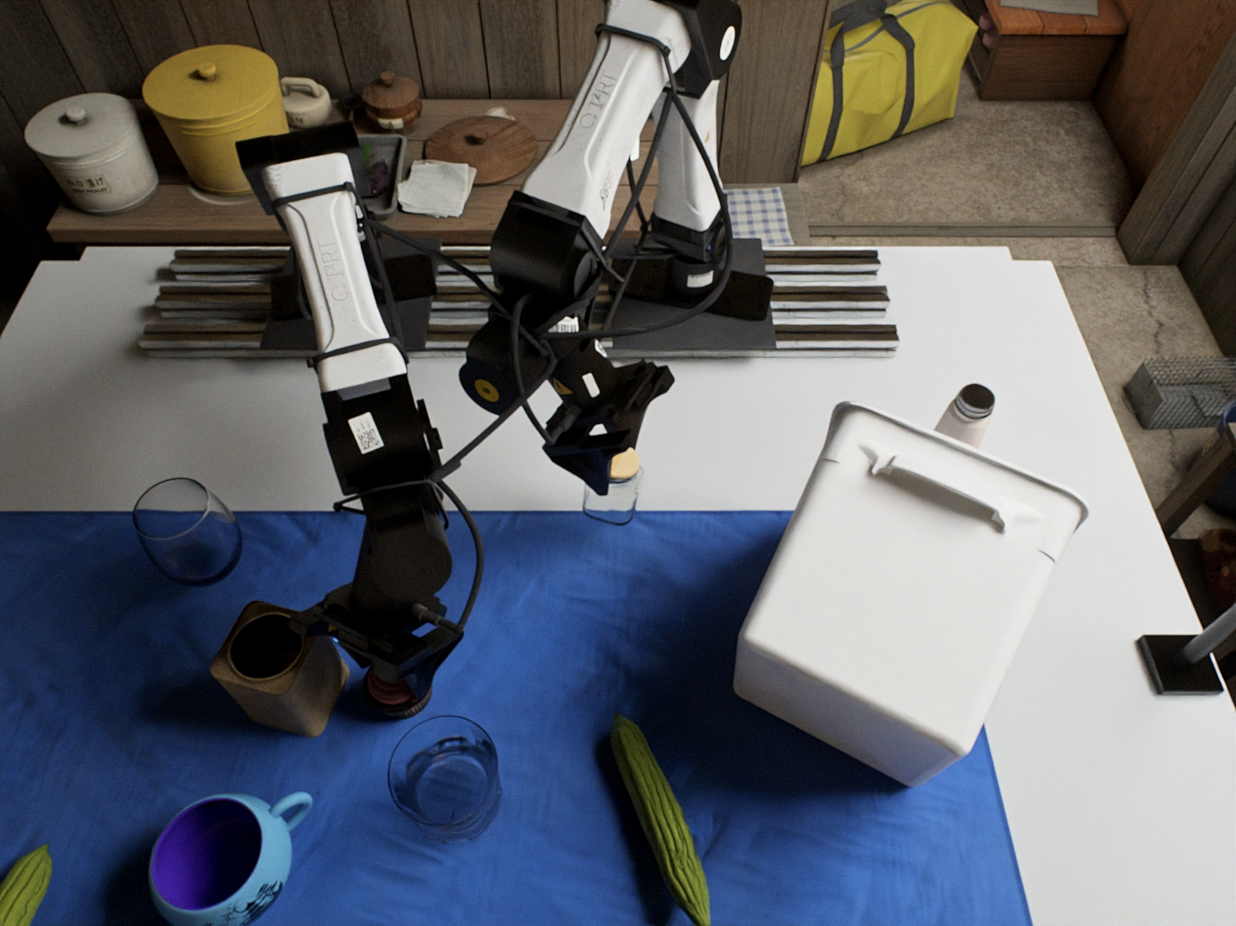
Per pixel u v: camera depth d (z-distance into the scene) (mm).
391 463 710
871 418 775
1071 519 727
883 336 1112
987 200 2672
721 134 2193
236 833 797
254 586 944
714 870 786
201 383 1106
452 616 925
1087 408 1086
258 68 1816
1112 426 1070
